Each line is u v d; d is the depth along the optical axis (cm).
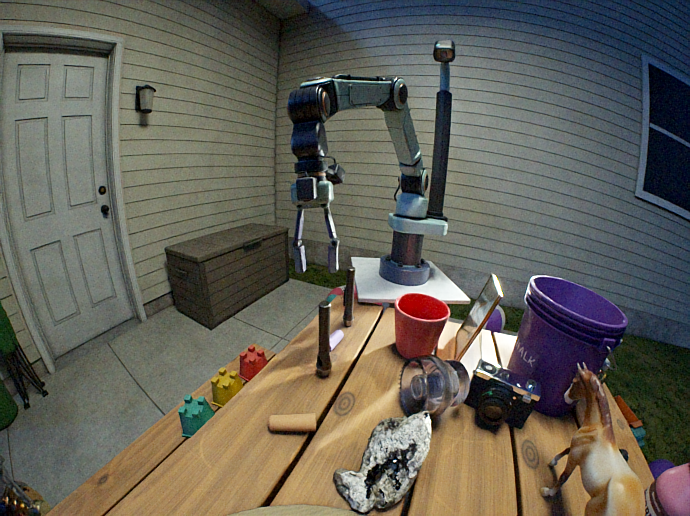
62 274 106.4
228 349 152.6
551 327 27.0
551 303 27.2
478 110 183.3
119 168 125.3
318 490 22.2
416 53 186.9
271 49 229.6
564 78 132.7
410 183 65.6
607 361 25.9
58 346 104.3
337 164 36.5
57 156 87.2
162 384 114.5
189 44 141.4
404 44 188.0
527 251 202.5
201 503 18.4
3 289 60.6
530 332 32.0
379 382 38.9
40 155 75.6
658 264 127.2
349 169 257.8
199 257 149.3
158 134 148.4
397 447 22.4
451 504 19.9
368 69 212.1
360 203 264.9
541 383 29.1
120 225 136.2
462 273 239.7
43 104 65.8
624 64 91.6
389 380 39.3
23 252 76.8
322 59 226.1
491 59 159.7
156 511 15.8
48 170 84.1
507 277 218.7
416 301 48.6
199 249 163.9
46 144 77.6
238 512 18.4
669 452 44.0
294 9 203.1
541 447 24.0
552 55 129.7
